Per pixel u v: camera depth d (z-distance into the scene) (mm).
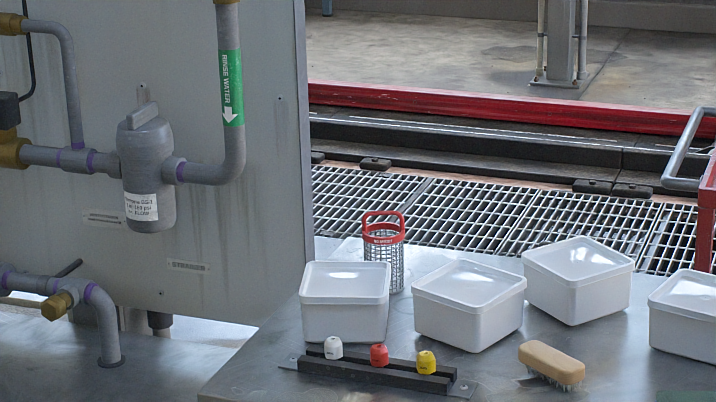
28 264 2467
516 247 4310
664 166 4736
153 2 2176
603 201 4647
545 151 4876
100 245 2391
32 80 2298
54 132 2339
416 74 6081
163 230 2169
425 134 5024
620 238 4374
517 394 1660
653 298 1740
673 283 1788
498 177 4855
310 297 1764
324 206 4627
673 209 4516
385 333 1801
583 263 1854
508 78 5984
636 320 1836
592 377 1694
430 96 5379
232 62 2021
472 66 6177
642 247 4238
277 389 1687
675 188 2658
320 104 5604
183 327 3802
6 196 2428
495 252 4231
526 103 5243
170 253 2342
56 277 2346
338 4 7247
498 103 5285
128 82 2248
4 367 2324
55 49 2277
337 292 1791
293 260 2256
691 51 6310
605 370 1710
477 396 1658
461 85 5904
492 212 4535
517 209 4582
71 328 2456
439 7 7046
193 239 2314
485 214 4559
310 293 1791
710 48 6350
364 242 1922
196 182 2122
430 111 5402
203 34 2164
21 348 2388
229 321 2349
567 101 5221
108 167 2160
